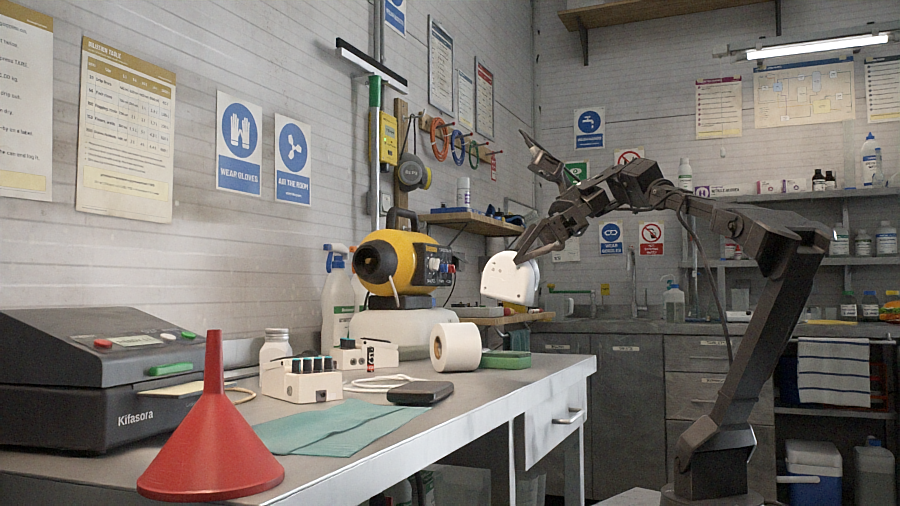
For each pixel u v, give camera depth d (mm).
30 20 1084
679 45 3504
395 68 2255
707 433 851
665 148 3507
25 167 1071
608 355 3026
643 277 3521
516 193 3455
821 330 2705
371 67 1979
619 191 1060
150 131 1301
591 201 1065
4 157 1040
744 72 3379
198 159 1419
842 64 3212
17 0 1068
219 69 1484
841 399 2617
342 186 1934
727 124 3393
